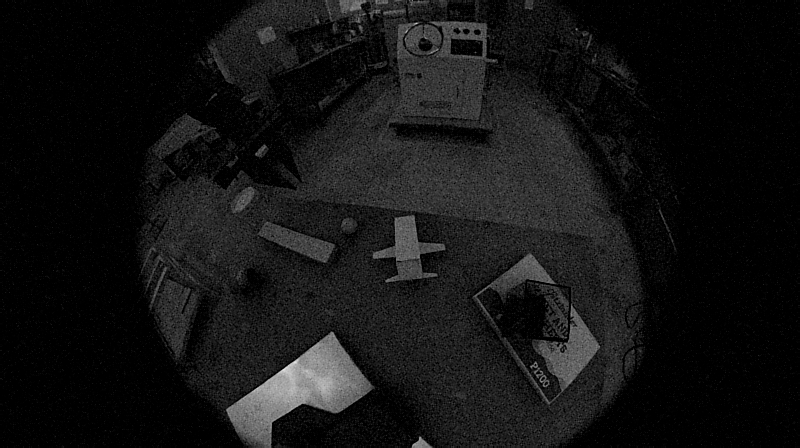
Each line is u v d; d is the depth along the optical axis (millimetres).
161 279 646
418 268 316
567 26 1854
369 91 2905
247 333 308
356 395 235
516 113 2105
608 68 1316
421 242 382
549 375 207
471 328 292
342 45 2153
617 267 953
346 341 299
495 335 279
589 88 1847
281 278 375
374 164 1750
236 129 173
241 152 1733
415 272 319
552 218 1250
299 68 1624
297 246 391
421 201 1457
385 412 182
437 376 256
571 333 234
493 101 2317
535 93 2519
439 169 1623
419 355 278
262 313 333
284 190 1738
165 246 1627
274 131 205
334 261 386
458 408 222
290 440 148
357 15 2997
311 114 2207
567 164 1540
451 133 1908
